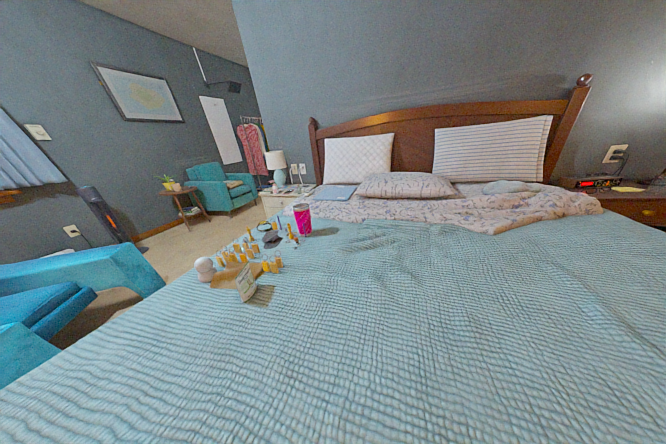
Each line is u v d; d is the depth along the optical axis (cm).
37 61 211.5
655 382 46.0
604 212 109.4
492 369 47.6
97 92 241.9
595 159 158.1
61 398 52.3
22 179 194.2
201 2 230.8
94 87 240.1
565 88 147.0
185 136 322.1
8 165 189.2
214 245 247.4
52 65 218.1
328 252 94.7
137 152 271.3
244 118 427.5
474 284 70.3
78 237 232.8
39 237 213.2
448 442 38.2
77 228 231.8
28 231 208.2
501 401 43.0
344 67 177.6
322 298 68.6
